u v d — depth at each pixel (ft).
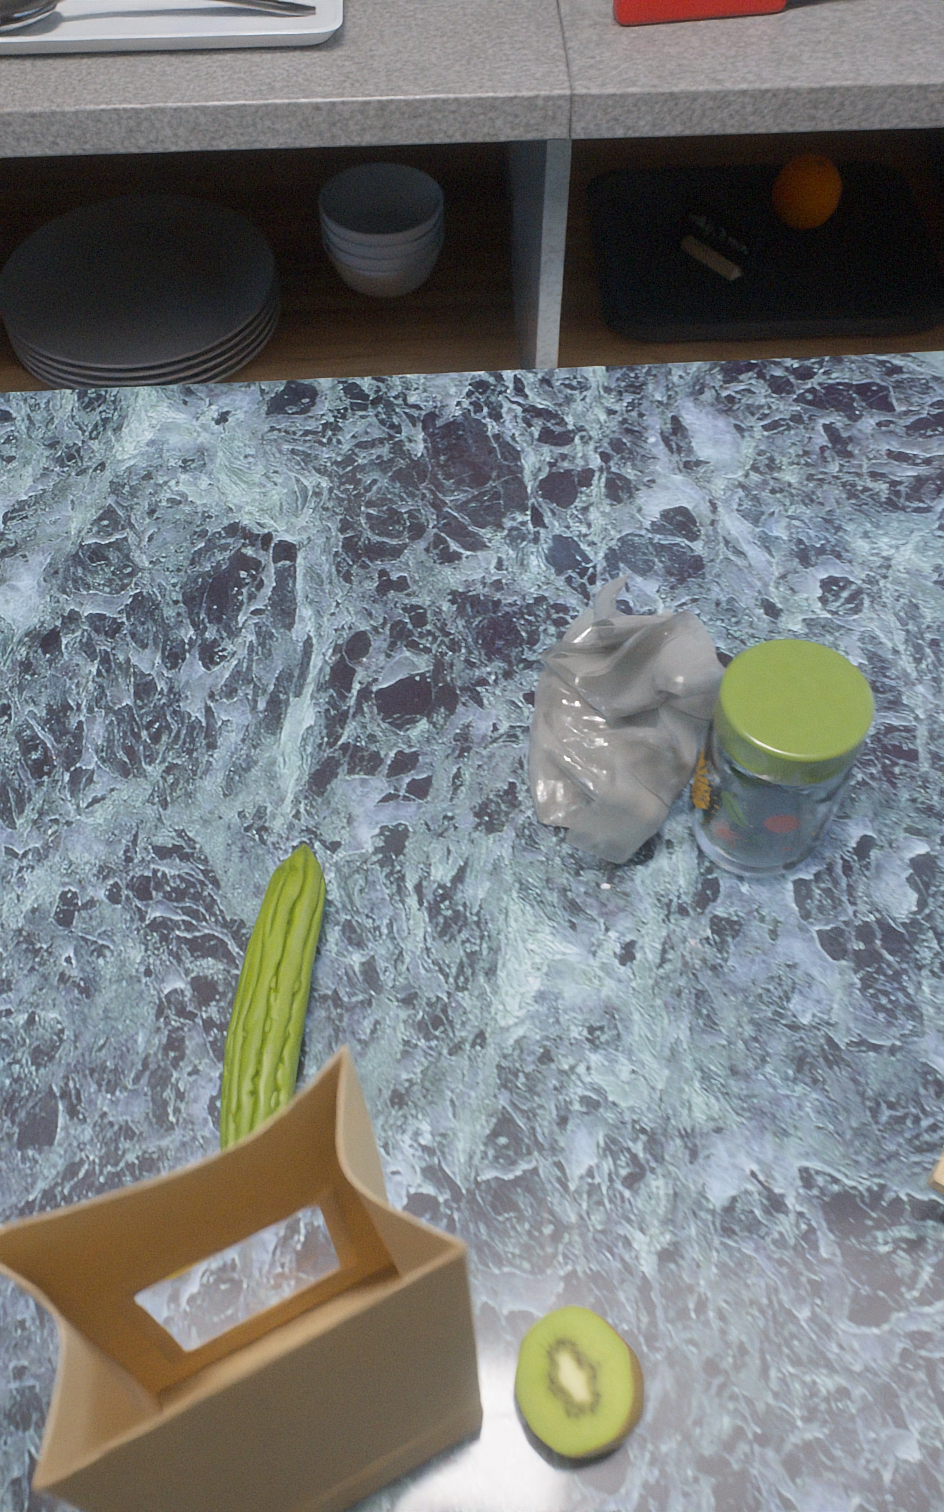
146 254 4.416
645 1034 2.216
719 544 2.827
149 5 3.044
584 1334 1.850
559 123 2.926
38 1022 2.236
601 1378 1.803
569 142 3.175
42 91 2.884
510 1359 1.940
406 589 2.763
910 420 3.034
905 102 2.919
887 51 2.947
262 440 3.014
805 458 2.968
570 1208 2.059
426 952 2.303
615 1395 1.781
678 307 4.409
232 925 2.335
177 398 3.094
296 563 2.806
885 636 2.684
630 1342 1.951
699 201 4.441
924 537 2.833
